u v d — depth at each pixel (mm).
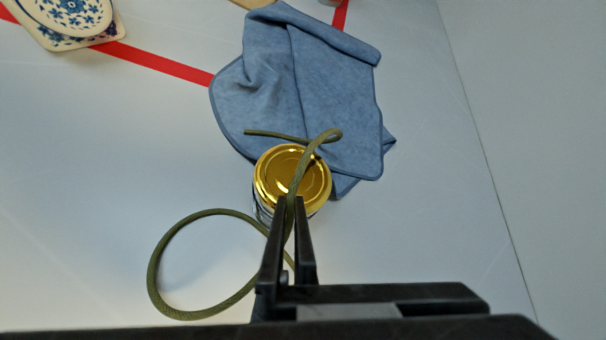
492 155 298
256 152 211
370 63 341
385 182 239
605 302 169
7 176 153
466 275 209
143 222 161
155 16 274
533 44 287
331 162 223
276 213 92
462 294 52
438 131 309
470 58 395
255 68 243
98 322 130
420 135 294
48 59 206
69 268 138
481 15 400
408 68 375
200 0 315
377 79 333
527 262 225
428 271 201
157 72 232
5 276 129
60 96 192
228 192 189
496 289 210
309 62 289
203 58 260
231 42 287
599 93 209
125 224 158
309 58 292
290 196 115
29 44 209
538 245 220
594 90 213
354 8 436
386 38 408
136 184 173
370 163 241
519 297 212
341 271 181
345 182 223
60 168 164
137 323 134
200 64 254
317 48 309
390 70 356
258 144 218
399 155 265
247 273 162
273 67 266
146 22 264
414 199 238
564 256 199
